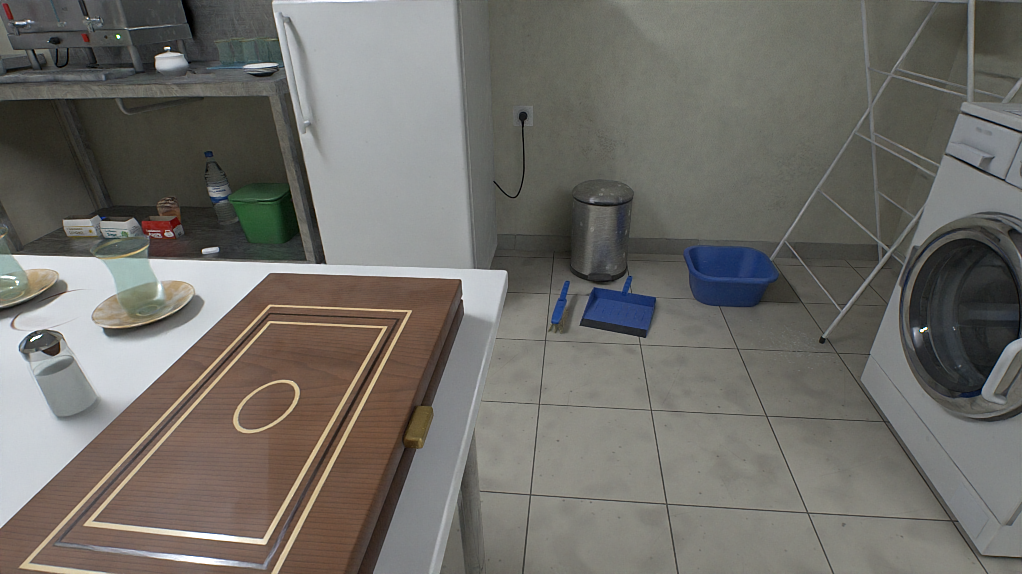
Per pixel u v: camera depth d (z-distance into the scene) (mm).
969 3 1305
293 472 377
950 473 1226
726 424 1503
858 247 2346
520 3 2016
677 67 2071
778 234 2366
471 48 1713
